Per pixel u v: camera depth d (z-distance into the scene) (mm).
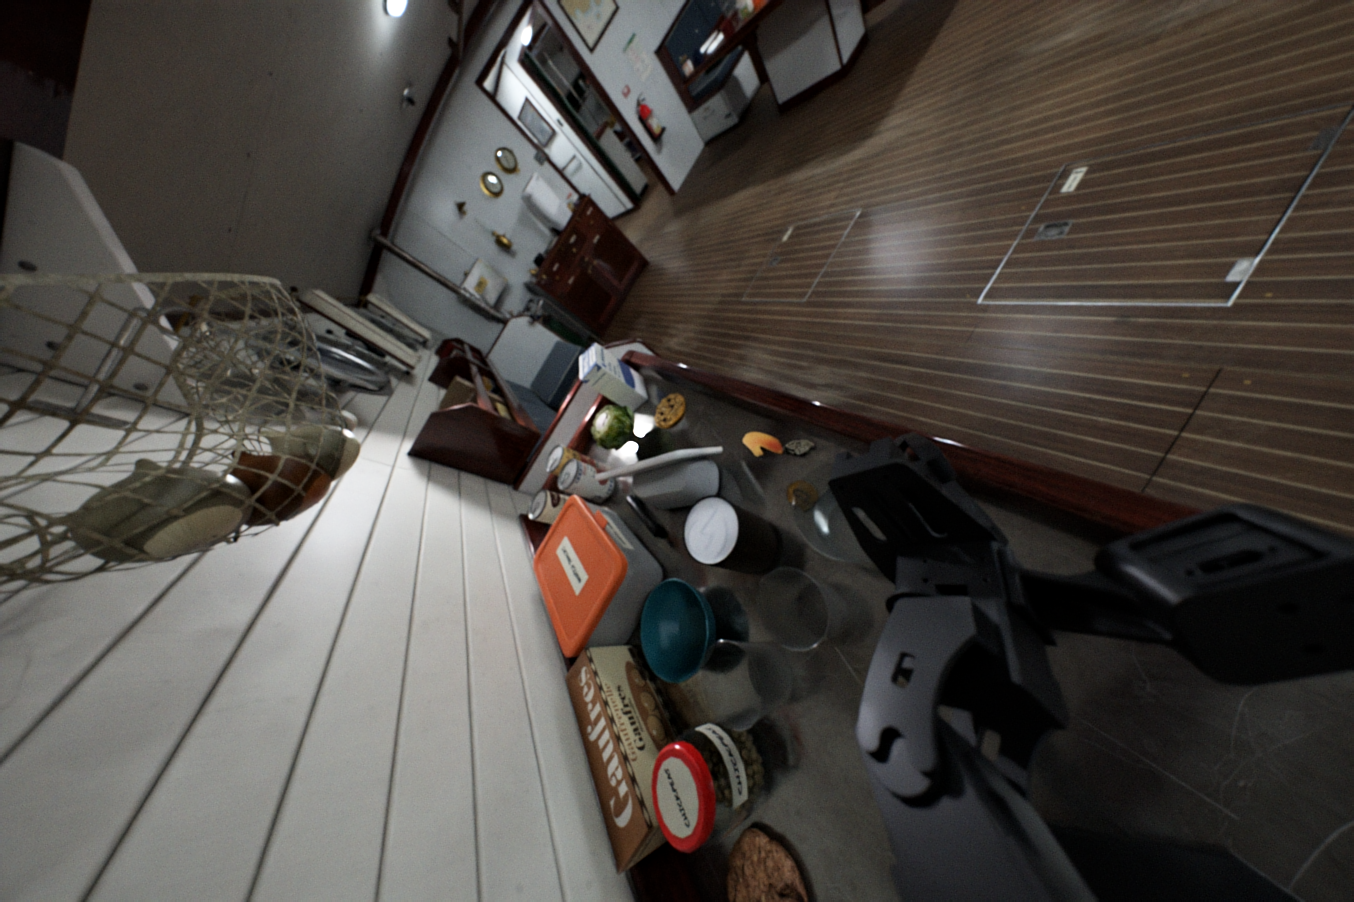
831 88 2434
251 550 406
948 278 1279
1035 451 919
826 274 1718
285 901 216
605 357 731
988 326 1121
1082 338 948
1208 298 821
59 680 244
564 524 608
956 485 225
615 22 2950
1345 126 785
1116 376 872
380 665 371
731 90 3202
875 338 1384
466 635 472
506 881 278
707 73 3293
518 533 791
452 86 2534
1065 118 1226
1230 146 903
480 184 2831
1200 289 835
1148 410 813
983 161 1379
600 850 333
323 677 336
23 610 264
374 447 777
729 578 456
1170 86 1049
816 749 320
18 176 404
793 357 1642
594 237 3098
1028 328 1043
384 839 265
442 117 2563
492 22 2531
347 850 247
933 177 1514
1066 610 127
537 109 3863
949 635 125
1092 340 932
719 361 2024
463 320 3112
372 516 572
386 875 248
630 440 730
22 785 202
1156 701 215
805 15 2192
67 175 422
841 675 330
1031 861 83
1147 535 112
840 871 278
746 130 3177
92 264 451
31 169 407
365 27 1172
